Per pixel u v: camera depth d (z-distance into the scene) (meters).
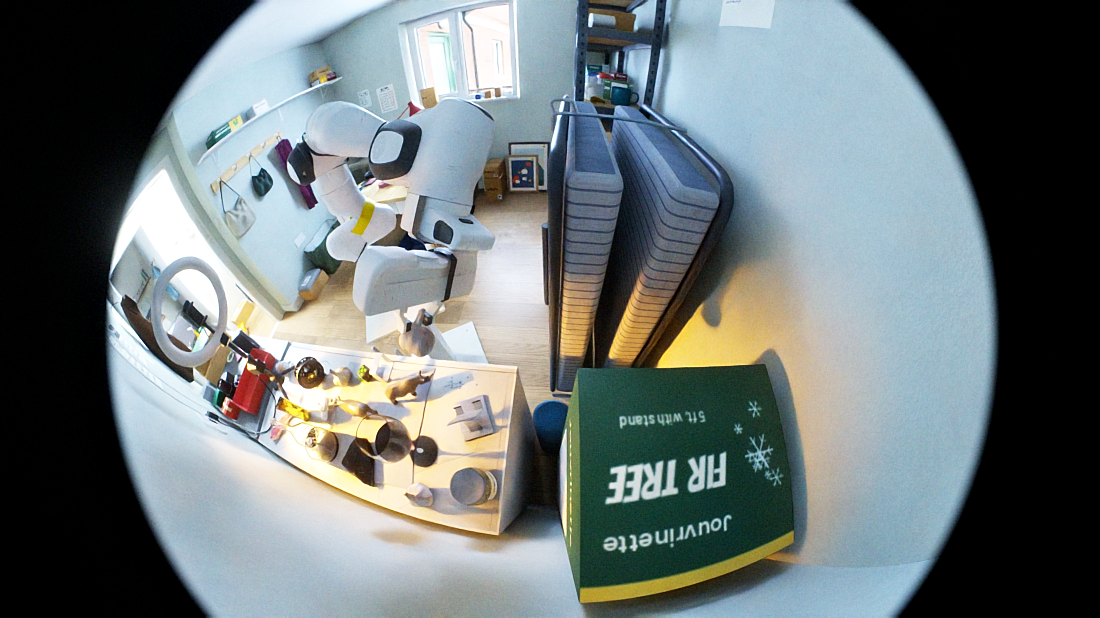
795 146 0.196
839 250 0.170
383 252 0.256
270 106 0.696
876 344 0.124
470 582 0.215
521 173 2.383
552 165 0.312
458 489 0.389
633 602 0.178
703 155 0.347
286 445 0.466
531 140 2.141
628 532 0.188
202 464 0.107
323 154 0.321
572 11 0.999
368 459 0.471
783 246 0.271
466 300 1.753
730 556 0.161
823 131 0.137
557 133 0.345
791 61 0.119
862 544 0.067
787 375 0.265
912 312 0.076
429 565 0.237
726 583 0.171
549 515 0.863
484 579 0.232
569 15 1.036
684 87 0.461
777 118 0.208
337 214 0.532
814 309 0.220
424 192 0.247
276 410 0.516
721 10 0.170
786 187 0.240
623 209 0.636
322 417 0.504
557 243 0.412
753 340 0.350
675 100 0.535
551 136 2.097
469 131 0.226
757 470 0.207
